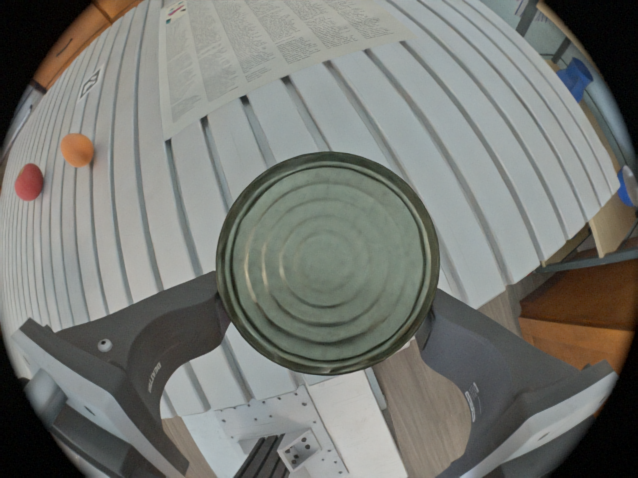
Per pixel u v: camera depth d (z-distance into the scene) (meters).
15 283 0.260
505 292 0.857
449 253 0.181
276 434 0.437
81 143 0.216
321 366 0.081
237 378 0.189
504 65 0.200
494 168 0.186
